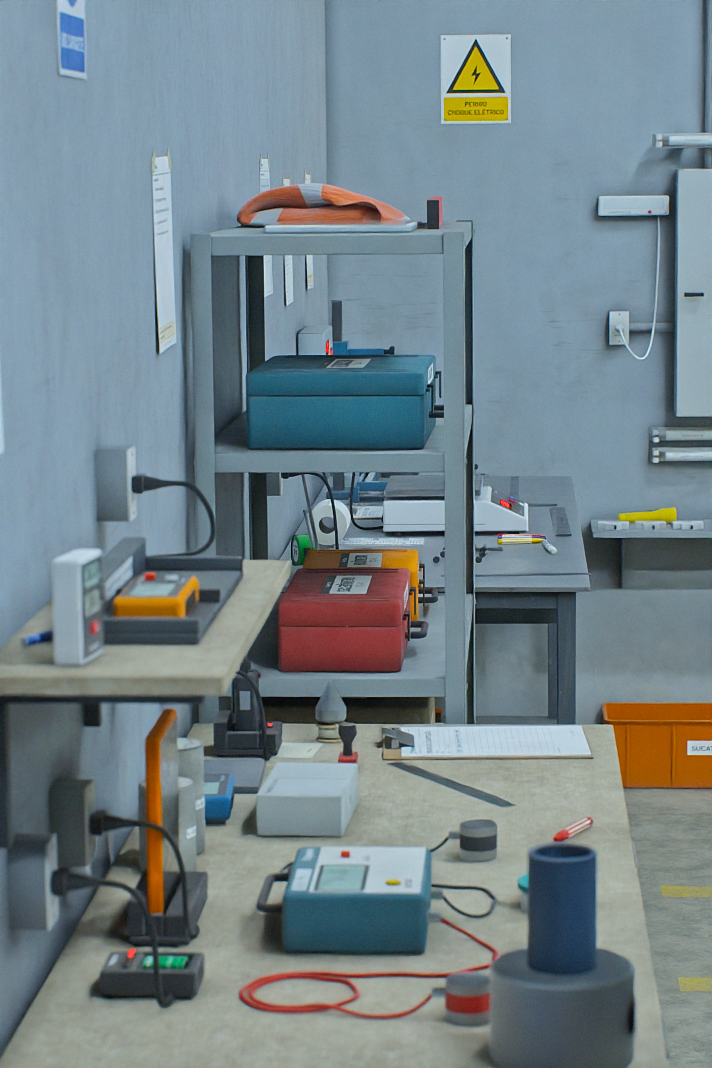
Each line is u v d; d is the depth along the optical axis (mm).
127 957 3001
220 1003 2949
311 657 4483
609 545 7717
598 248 7600
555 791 3924
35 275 3042
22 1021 2894
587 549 7723
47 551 3117
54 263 3166
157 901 3169
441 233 4385
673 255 7590
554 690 7624
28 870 2870
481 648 7782
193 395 4382
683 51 7508
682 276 7470
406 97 7573
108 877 3474
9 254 2887
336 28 7558
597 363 7646
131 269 3792
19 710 2942
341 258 7648
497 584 5657
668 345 7626
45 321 3105
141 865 3487
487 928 3227
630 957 3104
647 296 7610
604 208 7540
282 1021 2885
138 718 3857
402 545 6244
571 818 3762
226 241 4348
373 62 7565
